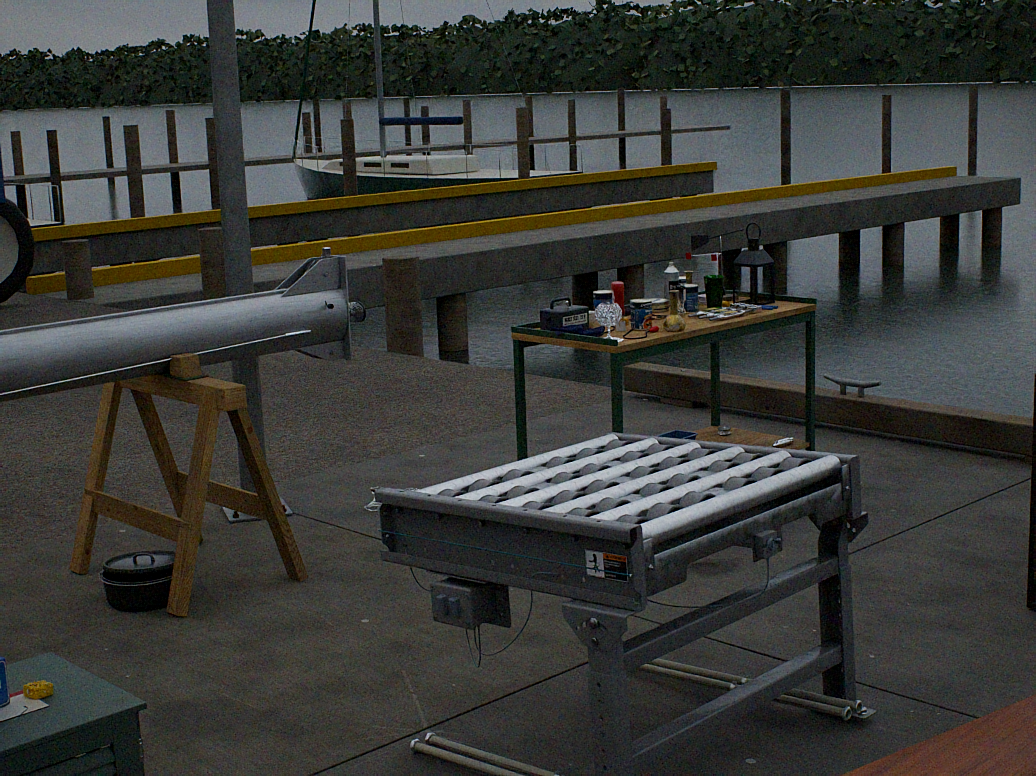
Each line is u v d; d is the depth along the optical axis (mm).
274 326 5973
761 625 5164
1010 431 7137
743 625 5170
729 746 4240
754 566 5785
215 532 6487
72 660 5061
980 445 7266
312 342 6146
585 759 4193
